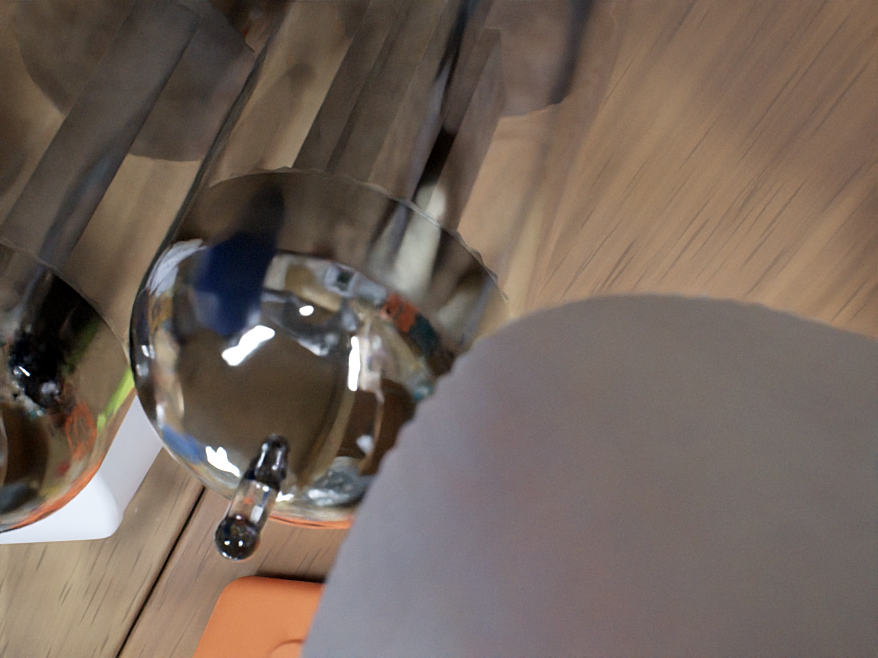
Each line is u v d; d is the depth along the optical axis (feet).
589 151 0.558
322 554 0.766
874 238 0.551
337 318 0.341
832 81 0.513
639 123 0.544
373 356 0.342
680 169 0.553
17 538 0.698
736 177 0.549
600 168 0.562
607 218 0.576
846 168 0.534
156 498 0.769
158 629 0.853
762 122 0.531
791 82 0.517
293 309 0.341
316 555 0.768
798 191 0.546
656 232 0.575
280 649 0.743
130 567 0.817
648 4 0.511
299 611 0.757
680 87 0.530
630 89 0.535
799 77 0.515
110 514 0.665
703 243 0.573
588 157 0.560
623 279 0.595
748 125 0.533
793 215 0.554
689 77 0.526
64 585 0.846
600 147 0.555
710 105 0.531
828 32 0.501
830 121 0.523
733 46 0.514
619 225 0.577
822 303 0.577
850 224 0.550
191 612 0.833
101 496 0.659
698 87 0.528
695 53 0.519
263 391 0.343
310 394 0.342
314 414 0.344
